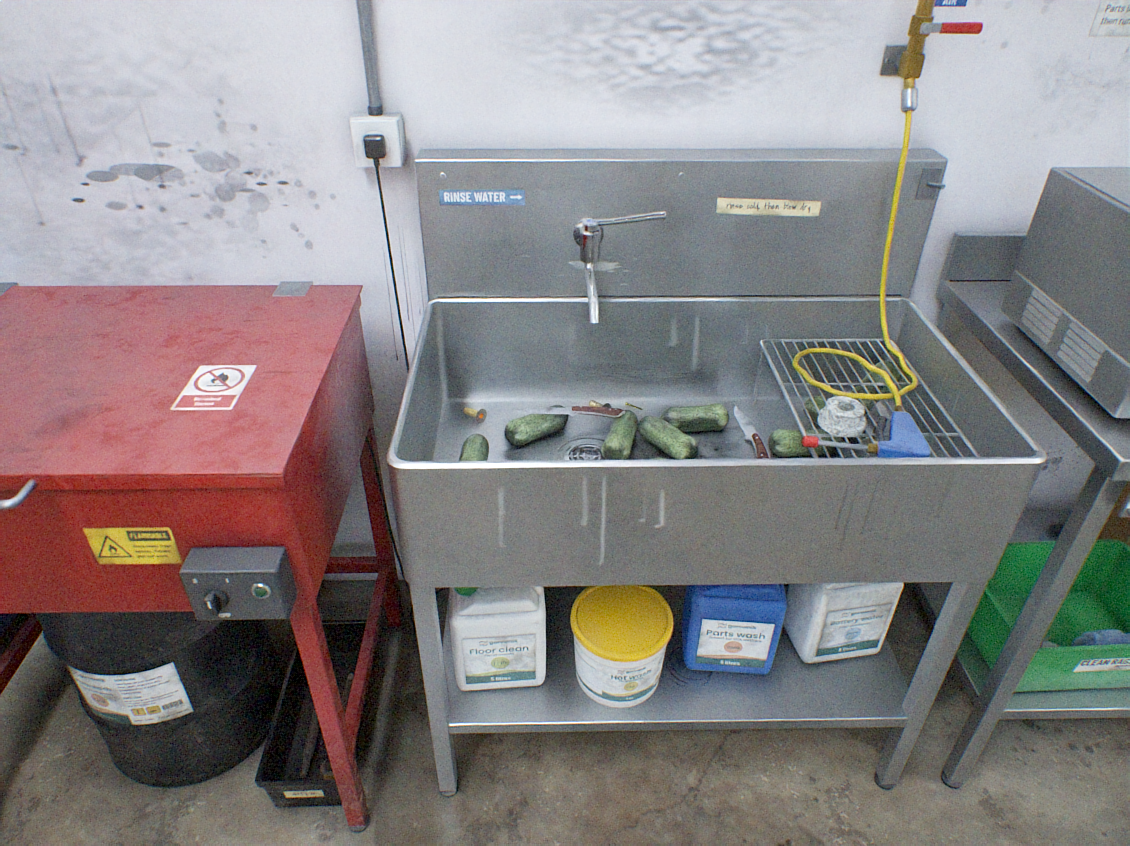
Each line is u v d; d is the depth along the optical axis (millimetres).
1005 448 1244
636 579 1266
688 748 1725
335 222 1558
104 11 1338
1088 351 1227
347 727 1427
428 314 1513
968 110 1460
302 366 1246
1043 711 1515
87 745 1724
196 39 1366
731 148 1491
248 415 1133
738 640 1531
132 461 1043
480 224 1488
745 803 1624
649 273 1553
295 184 1513
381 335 1705
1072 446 1917
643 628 1488
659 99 1438
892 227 1467
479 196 1457
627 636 1472
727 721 1514
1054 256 1311
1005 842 1561
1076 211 1256
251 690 1650
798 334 1622
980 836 1571
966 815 1606
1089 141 1497
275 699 1760
